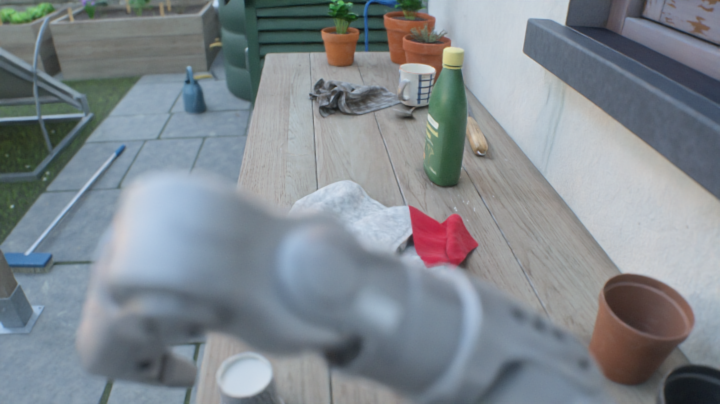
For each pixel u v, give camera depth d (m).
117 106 3.437
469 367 0.199
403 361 0.193
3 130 3.082
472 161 0.921
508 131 1.046
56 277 1.856
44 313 1.686
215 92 3.679
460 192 0.823
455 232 0.669
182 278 0.149
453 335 0.200
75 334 1.611
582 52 0.649
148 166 2.658
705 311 0.493
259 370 0.439
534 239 0.713
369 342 0.184
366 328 0.182
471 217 0.759
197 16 3.852
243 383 0.425
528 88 0.934
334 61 1.409
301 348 0.175
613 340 0.468
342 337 0.182
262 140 0.979
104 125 3.142
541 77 0.871
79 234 2.106
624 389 0.484
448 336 0.199
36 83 2.515
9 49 3.785
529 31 0.810
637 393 0.479
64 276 1.864
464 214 0.766
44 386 1.421
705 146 0.437
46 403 1.370
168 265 0.149
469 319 0.204
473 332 0.200
